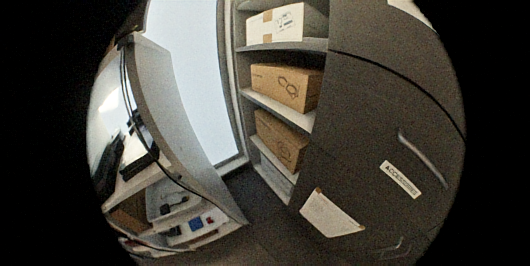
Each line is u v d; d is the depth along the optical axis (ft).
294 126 1.028
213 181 1.301
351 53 0.370
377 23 0.185
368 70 0.349
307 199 1.249
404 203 0.310
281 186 2.431
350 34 0.318
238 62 1.426
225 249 1.515
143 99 0.243
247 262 1.348
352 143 0.569
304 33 0.718
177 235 0.920
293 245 1.709
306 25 0.675
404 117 0.284
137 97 0.215
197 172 0.779
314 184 1.019
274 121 1.756
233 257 1.395
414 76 0.178
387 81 0.299
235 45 1.241
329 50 0.490
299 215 1.718
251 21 0.970
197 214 0.833
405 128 0.292
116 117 0.561
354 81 0.429
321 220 1.180
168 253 0.760
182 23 0.775
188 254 1.112
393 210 0.380
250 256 1.474
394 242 0.303
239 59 1.407
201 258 1.160
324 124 0.687
